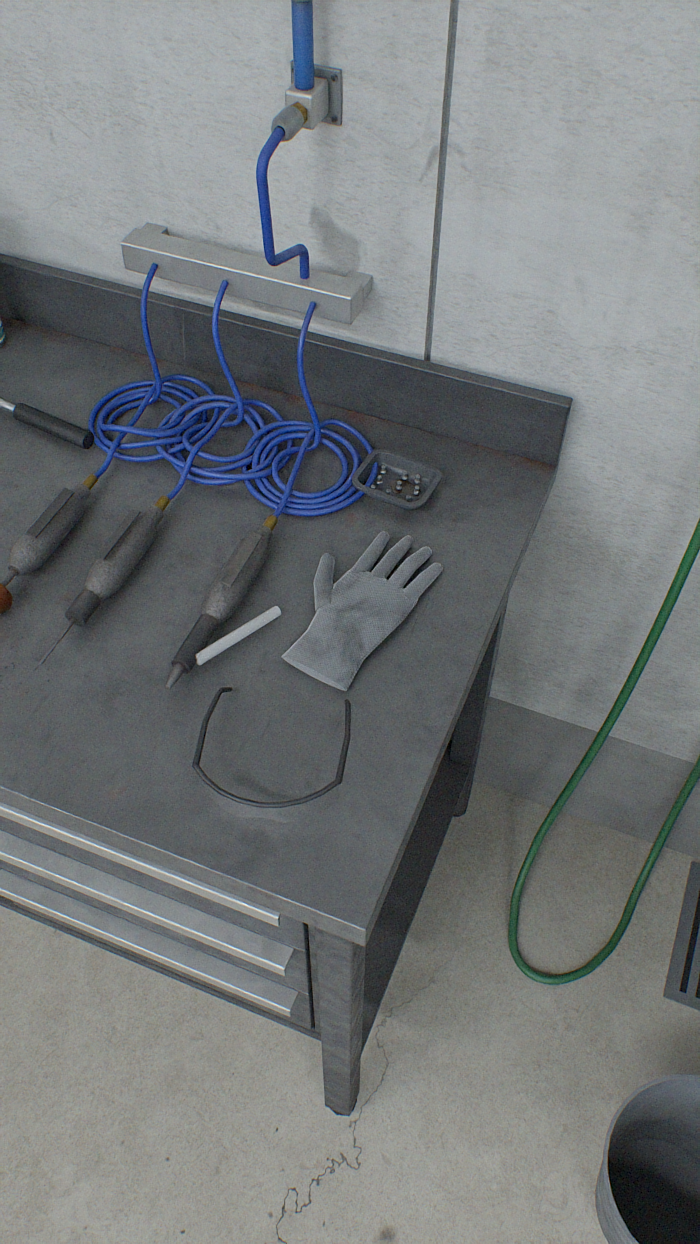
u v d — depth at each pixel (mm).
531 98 1048
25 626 1163
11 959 1832
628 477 1358
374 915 965
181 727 1080
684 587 1464
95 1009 1779
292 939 1167
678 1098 1536
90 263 1441
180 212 1318
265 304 1376
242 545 1196
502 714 1864
